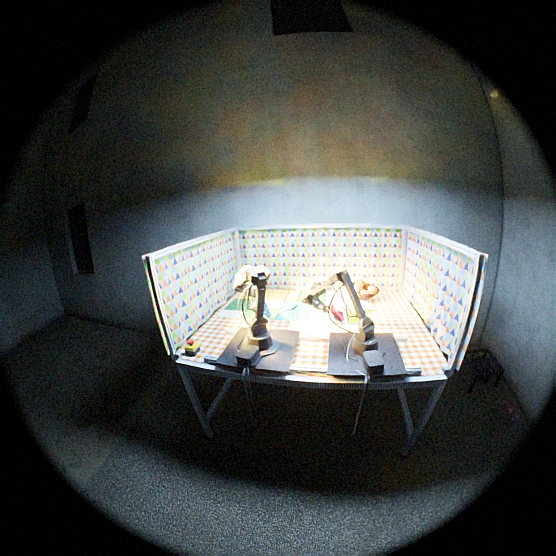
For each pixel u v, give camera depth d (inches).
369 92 61.67
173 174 87.33
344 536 25.85
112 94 75.93
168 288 47.39
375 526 26.64
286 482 43.78
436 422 53.08
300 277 82.63
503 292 66.84
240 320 63.25
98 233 107.01
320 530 28.80
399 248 71.90
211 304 68.73
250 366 41.33
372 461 46.49
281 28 57.70
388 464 44.21
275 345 47.75
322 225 73.70
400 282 73.63
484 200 64.37
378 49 51.84
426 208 72.50
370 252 74.46
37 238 112.27
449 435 46.44
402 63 52.22
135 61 66.58
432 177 67.95
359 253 75.73
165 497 35.36
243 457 51.88
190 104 74.94
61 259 124.93
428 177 68.38
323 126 70.58
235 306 72.42
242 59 64.08
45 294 124.09
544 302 39.48
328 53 57.68
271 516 33.81
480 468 29.36
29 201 95.72
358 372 37.79
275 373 41.65
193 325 56.94
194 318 57.71
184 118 77.66
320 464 48.50
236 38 59.36
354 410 66.24
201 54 64.35
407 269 70.33
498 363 58.19
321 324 58.49
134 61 66.56
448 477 32.77
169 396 74.68
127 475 38.63
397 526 24.40
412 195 72.28
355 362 40.59
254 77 67.05
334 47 55.83
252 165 80.58
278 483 43.57
